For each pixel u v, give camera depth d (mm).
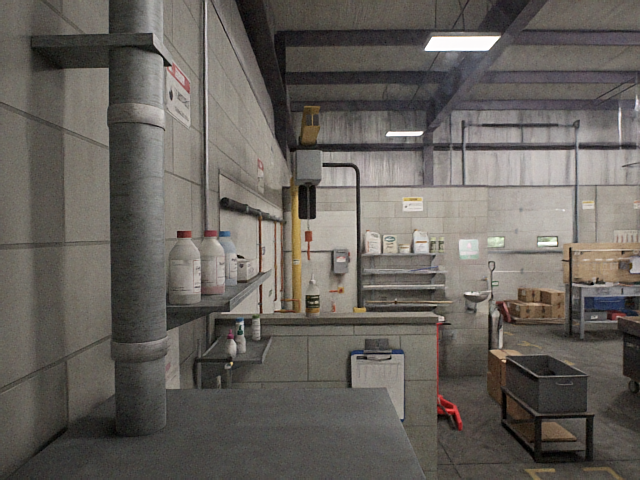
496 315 5637
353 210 5654
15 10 657
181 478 585
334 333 1932
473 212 5651
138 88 703
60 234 775
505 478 3291
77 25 832
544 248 9876
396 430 724
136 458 638
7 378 635
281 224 5119
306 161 2465
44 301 726
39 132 717
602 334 7827
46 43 694
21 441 662
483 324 5664
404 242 5656
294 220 5418
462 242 5653
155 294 722
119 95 701
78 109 836
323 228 5653
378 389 916
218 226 2020
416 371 1932
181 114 1476
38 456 642
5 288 634
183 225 1494
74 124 822
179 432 723
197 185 1673
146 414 713
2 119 630
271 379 1934
